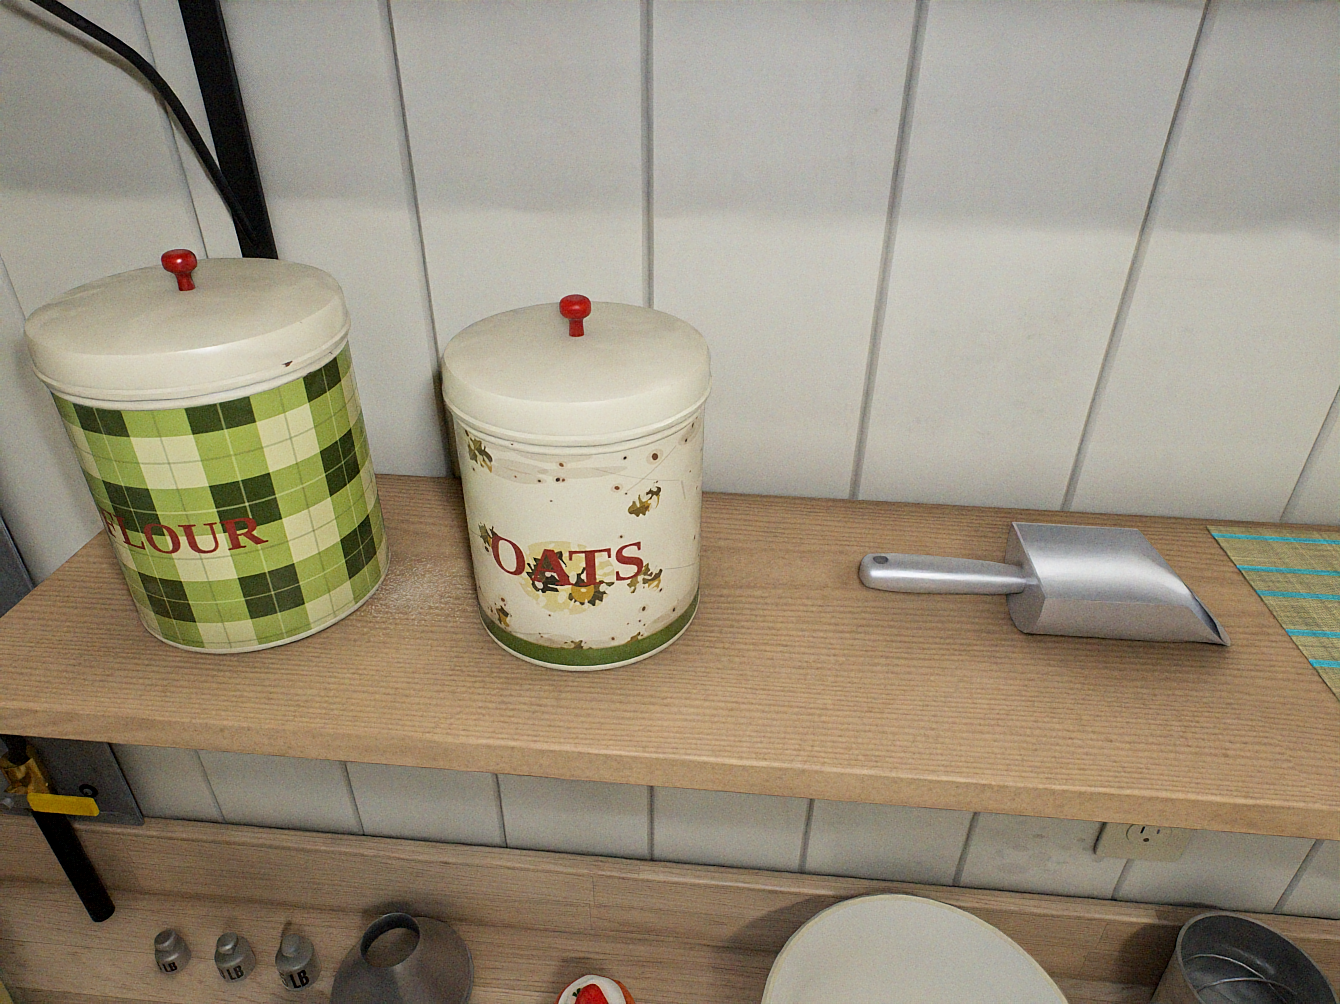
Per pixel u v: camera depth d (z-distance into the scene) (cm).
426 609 48.9
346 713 42.2
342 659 45.4
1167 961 79.3
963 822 75.4
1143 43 44.1
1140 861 76.0
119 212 53.7
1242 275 49.5
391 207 52.0
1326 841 72.6
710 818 78.2
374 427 60.1
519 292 54.0
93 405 38.1
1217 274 49.6
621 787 77.1
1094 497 57.8
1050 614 44.1
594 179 50.0
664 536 42.3
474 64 47.5
